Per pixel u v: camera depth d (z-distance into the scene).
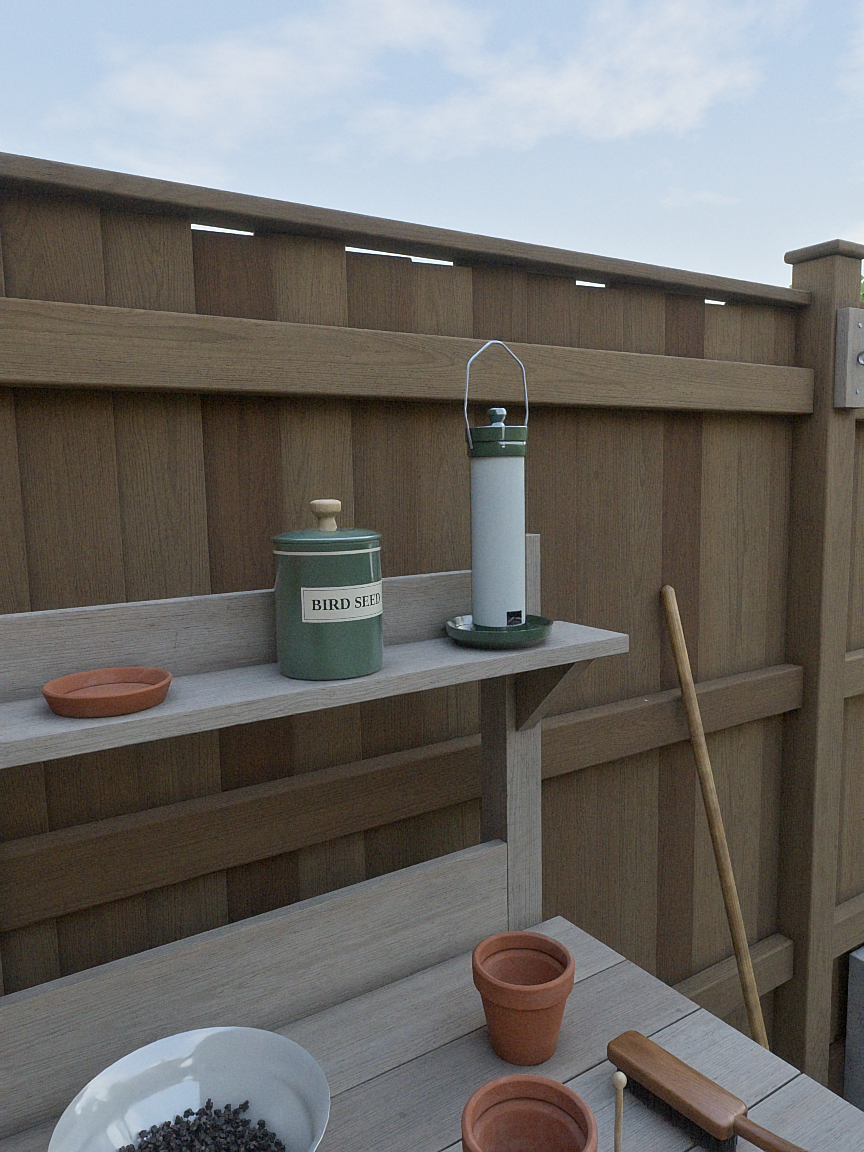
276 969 0.931
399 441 1.136
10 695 0.757
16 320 0.832
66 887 0.908
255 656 0.883
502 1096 0.710
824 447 1.561
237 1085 0.783
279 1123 0.752
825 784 1.655
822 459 1.567
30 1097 0.799
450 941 1.064
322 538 0.789
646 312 1.372
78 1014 0.816
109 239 0.920
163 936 1.026
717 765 1.584
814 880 1.666
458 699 1.233
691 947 1.584
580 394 1.249
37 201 0.875
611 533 1.371
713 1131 0.734
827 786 1.660
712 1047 0.891
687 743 1.526
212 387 0.946
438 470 1.180
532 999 0.838
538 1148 0.705
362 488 1.120
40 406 0.896
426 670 0.848
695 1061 0.871
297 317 1.045
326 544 0.789
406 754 1.163
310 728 1.109
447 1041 0.909
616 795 1.432
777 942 1.698
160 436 0.964
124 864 0.941
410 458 1.145
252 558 1.039
